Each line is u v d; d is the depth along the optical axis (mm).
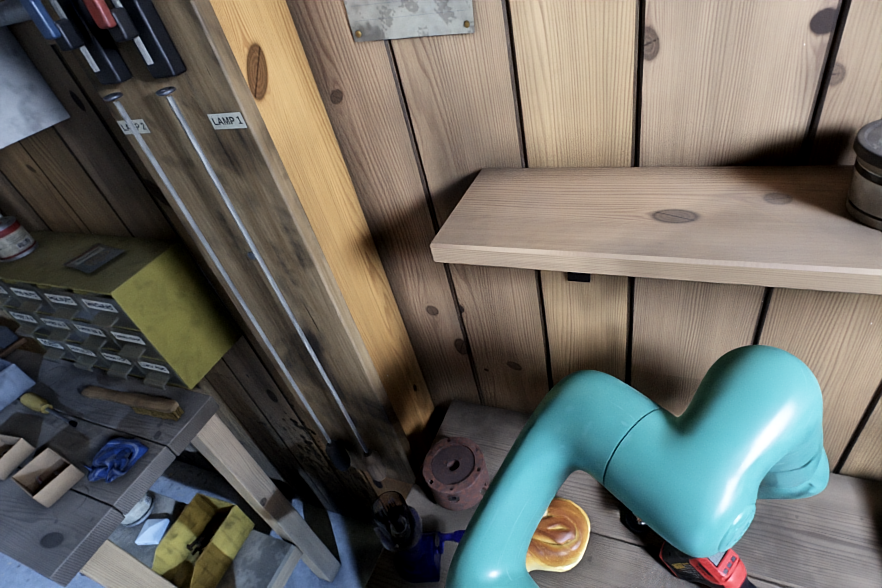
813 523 690
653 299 655
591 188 524
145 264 922
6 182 1076
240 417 1499
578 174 552
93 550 868
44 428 1090
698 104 482
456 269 753
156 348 951
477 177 595
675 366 720
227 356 1248
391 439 846
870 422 659
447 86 565
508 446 877
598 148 548
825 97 442
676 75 473
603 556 709
